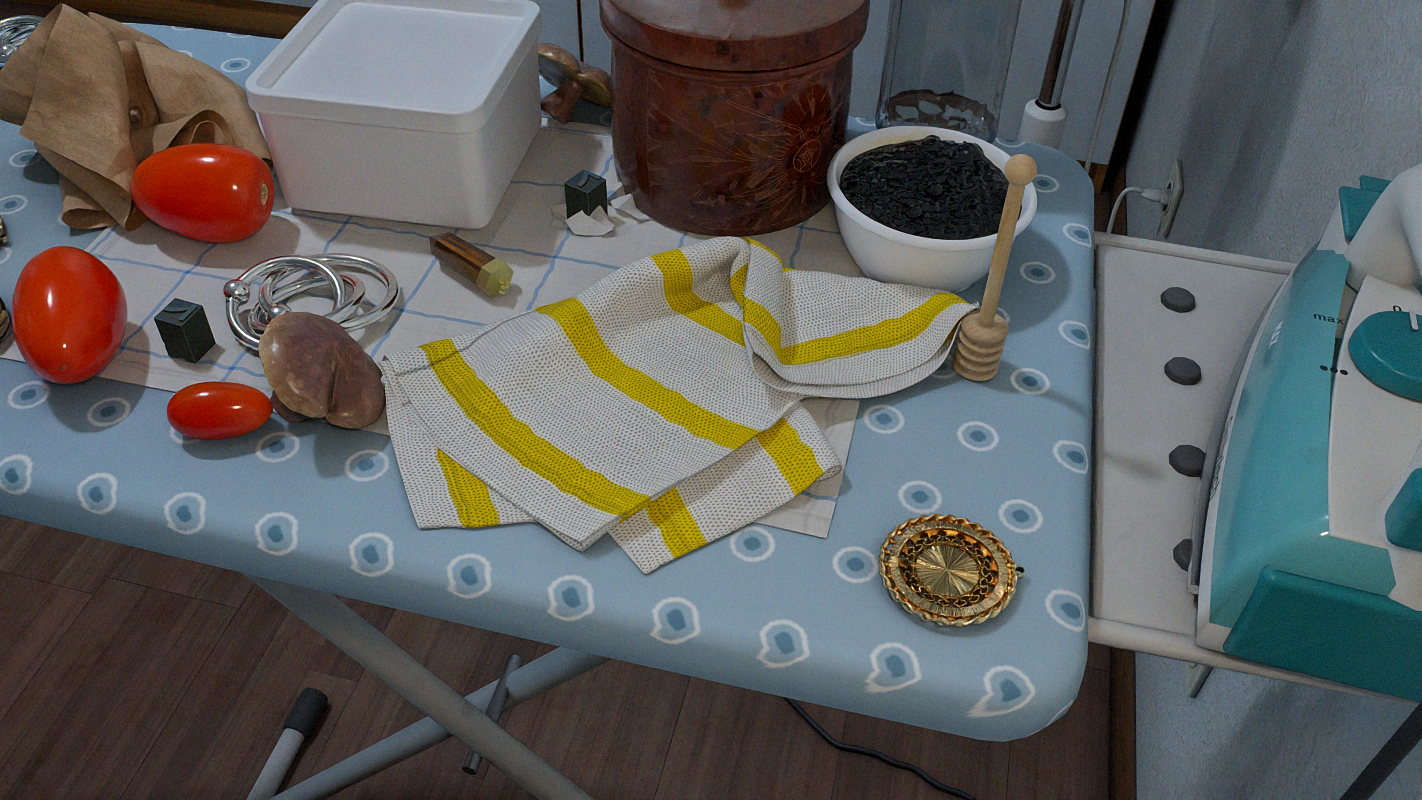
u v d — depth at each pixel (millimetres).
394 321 540
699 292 548
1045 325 550
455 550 448
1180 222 1580
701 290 548
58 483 469
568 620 439
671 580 441
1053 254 589
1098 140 2083
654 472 467
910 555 447
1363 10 983
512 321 522
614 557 448
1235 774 963
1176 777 1128
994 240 528
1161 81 1915
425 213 579
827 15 529
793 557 450
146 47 608
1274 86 1226
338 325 493
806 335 531
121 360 518
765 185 569
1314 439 422
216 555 468
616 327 522
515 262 573
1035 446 494
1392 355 434
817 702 440
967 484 478
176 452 480
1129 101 2226
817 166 579
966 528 454
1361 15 986
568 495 461
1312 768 808
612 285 520
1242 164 1304
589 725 1375
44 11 2613
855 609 433
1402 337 442
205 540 463
